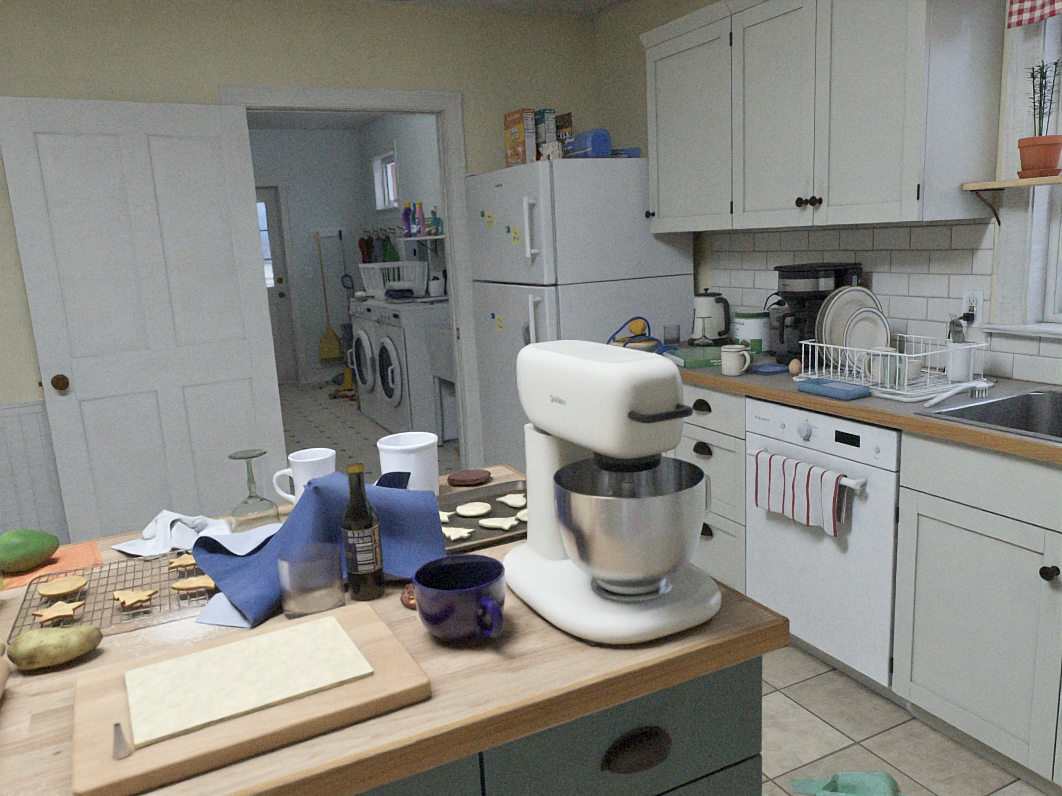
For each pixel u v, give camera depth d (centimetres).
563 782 97.5
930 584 215.5
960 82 232.9
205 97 354.2
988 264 251.2
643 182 352.5
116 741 80.8
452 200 409.2
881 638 231.1
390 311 574.7
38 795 79.5
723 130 302.4
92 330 334.9
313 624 106.2
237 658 98.4
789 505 247.0
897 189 239.7
